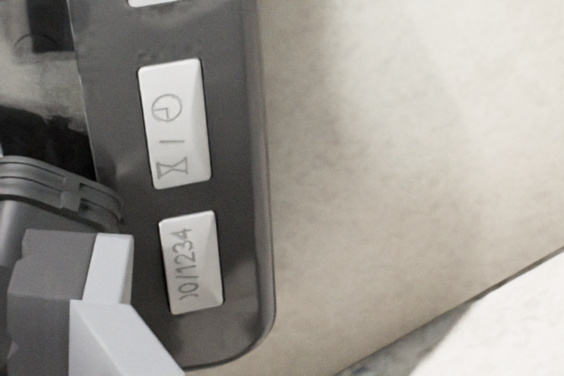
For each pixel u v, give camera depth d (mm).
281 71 237
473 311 286
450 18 236
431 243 272
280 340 284
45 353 159
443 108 249
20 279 156
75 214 196
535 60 245
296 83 239
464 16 236
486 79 246
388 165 256
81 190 199
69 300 154
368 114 247
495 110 252
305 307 278
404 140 253
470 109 250
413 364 286
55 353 159
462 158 258
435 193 263
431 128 252
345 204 261
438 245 273
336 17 231
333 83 241
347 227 265
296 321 281
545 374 264
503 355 273
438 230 270
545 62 246
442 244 273
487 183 264
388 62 240
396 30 235
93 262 161
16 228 191
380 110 247
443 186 262
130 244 165
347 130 249
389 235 269
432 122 251
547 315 273
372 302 281
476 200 266
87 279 158
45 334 157
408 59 240
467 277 281
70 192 196
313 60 237
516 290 283
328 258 270
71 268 159
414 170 258
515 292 282
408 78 243
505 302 282
